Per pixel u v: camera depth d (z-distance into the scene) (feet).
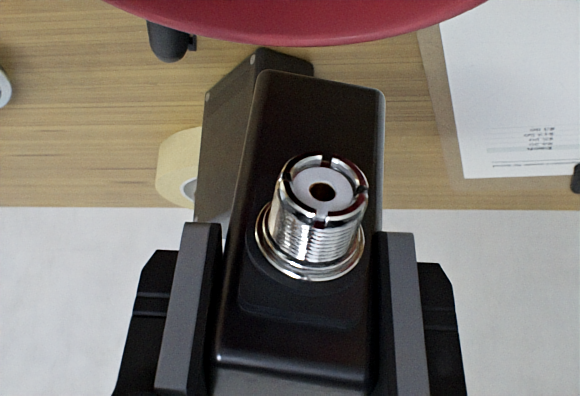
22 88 1.283
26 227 1.995
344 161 0.421
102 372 1.843
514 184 1.575
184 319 0.413
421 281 0.452
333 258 0.424
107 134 1.464
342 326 0.427
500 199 1.707
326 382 0.412
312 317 0.423
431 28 1.002
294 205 0.396
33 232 1.988
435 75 1.129
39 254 1.966
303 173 0.419
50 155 1.599
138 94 1.279
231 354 0.409
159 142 1.489
